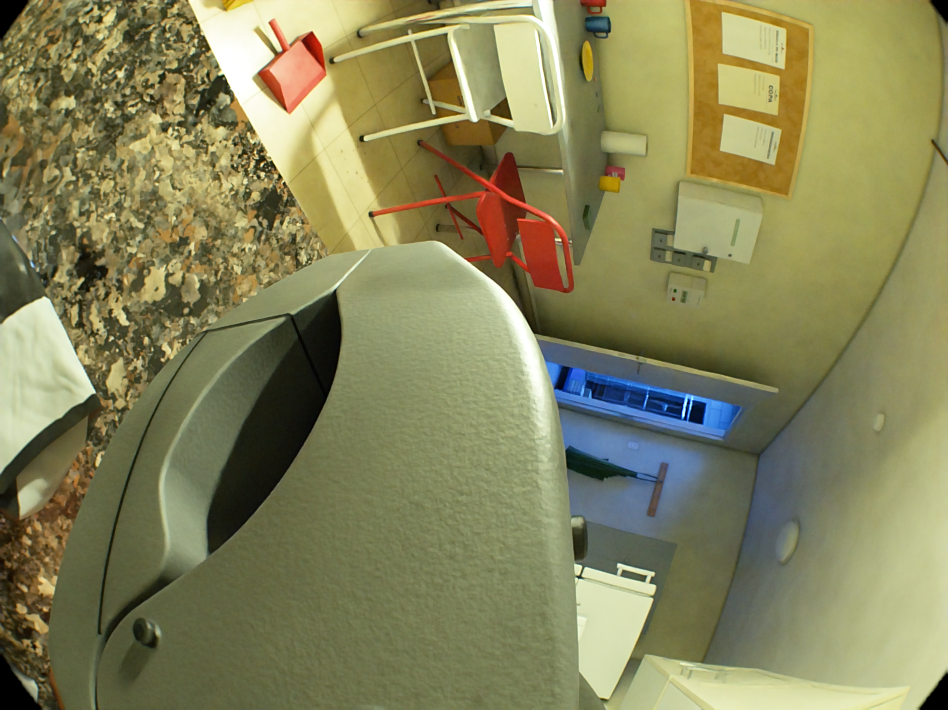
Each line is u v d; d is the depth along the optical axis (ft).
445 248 0.276
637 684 3.820
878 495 4.123
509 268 9.918
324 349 0.236
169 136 0.507
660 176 6.415
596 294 9.746
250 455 0.185
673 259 7.723
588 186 5.600
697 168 5.865
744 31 3.511
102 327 0.482
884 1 1.272
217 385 0.165
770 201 5.628
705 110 4.938
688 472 13.067
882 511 3.808
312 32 3.248
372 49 3.703
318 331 0.229
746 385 8.187
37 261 0.331
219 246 0.683
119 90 0.371
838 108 3.537
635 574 10.443
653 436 14.169
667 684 2.733
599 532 11.472
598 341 11.276
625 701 3.855
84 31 0.227
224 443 0.167
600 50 4.941
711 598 10.345
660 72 4.824
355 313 0.195
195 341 0.196
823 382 8.126
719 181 5.847
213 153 0.606
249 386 0.187
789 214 5.590
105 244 0.456
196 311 0.667
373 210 5.296
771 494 9.987
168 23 0.386
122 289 0.508
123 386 0.536
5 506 0.189
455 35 3.433
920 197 3.391
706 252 6.582
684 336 9.553
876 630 2.381
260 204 0.746
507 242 5.707
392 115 5.076
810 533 6.402
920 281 3.727
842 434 6.348
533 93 3.454
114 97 0.368
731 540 11.246
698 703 1.809
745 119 4.684
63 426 0.326
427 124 4.478
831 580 4.592
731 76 4.235
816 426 7.992
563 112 3.500
